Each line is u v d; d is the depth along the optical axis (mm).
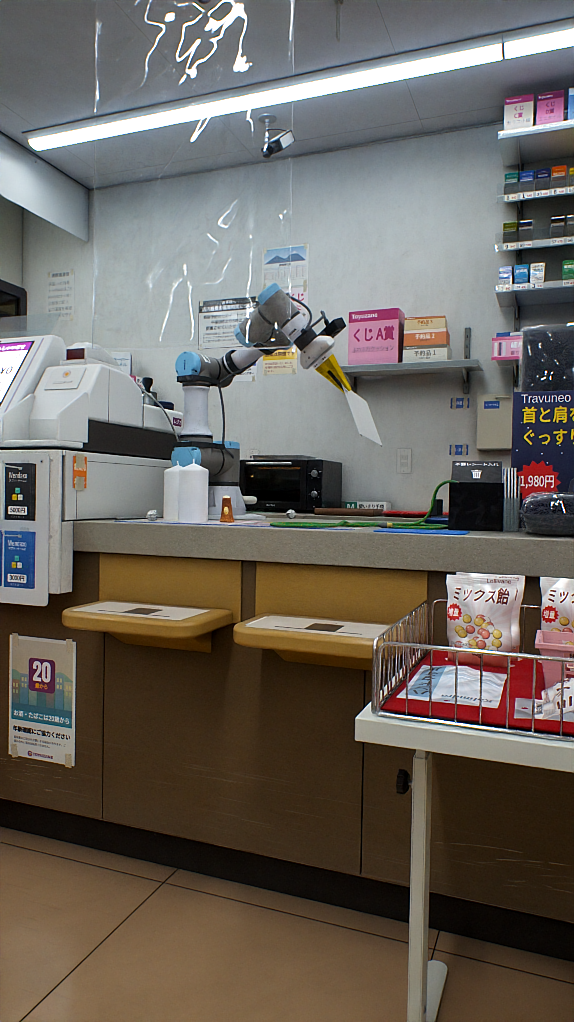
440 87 3112
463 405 3462
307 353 1753
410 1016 1094
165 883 1569
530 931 1354
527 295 3166
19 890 1532
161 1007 1192
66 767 1699
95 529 1626
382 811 1420
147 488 1940
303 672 1477
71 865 1638
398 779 1104
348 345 3456
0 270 4246
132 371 4142
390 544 1378
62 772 1704
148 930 1400
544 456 1685
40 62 2983
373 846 1428
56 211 3970
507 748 843
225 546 1507
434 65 2888
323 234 3709
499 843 1339
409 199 3544
